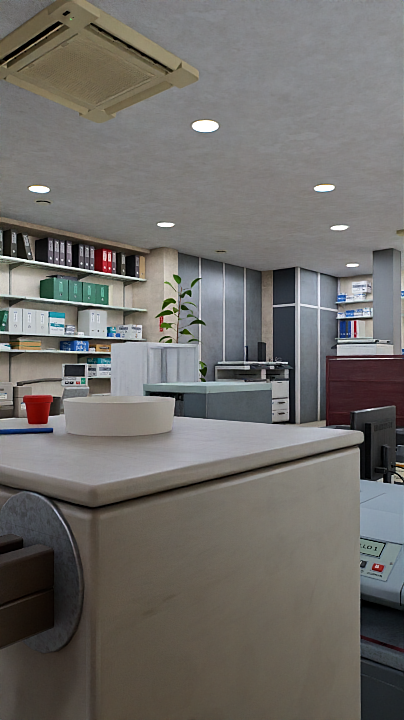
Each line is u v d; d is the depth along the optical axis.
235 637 0.437
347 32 2.940
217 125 4.066
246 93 3.596
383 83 3.470
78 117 3.942
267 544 0.472
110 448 0.481
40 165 4.881
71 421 0.586
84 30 2.848
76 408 0.576
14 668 0.386
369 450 2.198
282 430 0.616
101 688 0.336
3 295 6.586
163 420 0.593
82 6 2.665
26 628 0.336
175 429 0.626
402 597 1.155
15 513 0.380
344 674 0.579
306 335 10.032
